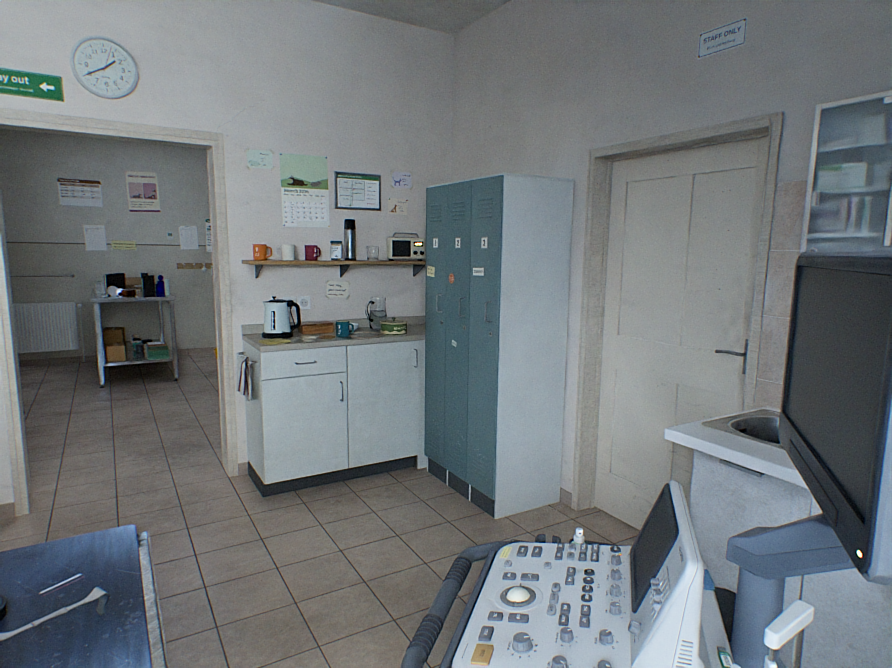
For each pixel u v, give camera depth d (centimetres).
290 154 355.2
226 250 342.9
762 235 221.7
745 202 240.7
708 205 255.2
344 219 378.5
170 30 314.5
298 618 226.2
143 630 102.9
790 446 99.4
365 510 319.1
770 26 215.6
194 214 748.3
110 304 714.2
